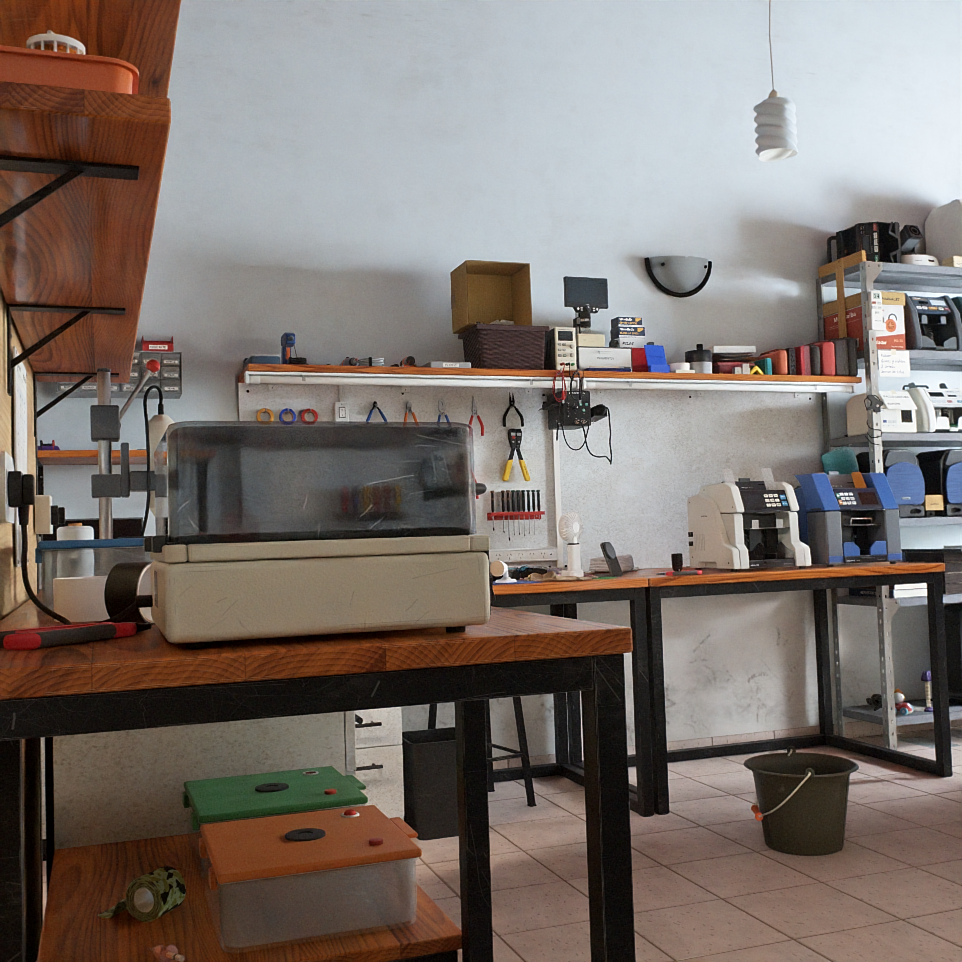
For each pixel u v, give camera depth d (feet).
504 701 13.660
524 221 14.140
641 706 11.560
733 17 15.405
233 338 12.803
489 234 13.965
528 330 13.045
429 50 13.840
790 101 12.197
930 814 11.253
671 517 14.529
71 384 12.165
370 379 12.376
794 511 13.424
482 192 13.967
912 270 14.837
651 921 8.446
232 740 5.935
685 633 14.570
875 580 12.659
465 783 4.147
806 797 9.918
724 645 14.758
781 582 12.231
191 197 12.737
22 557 3.736
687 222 14.956
